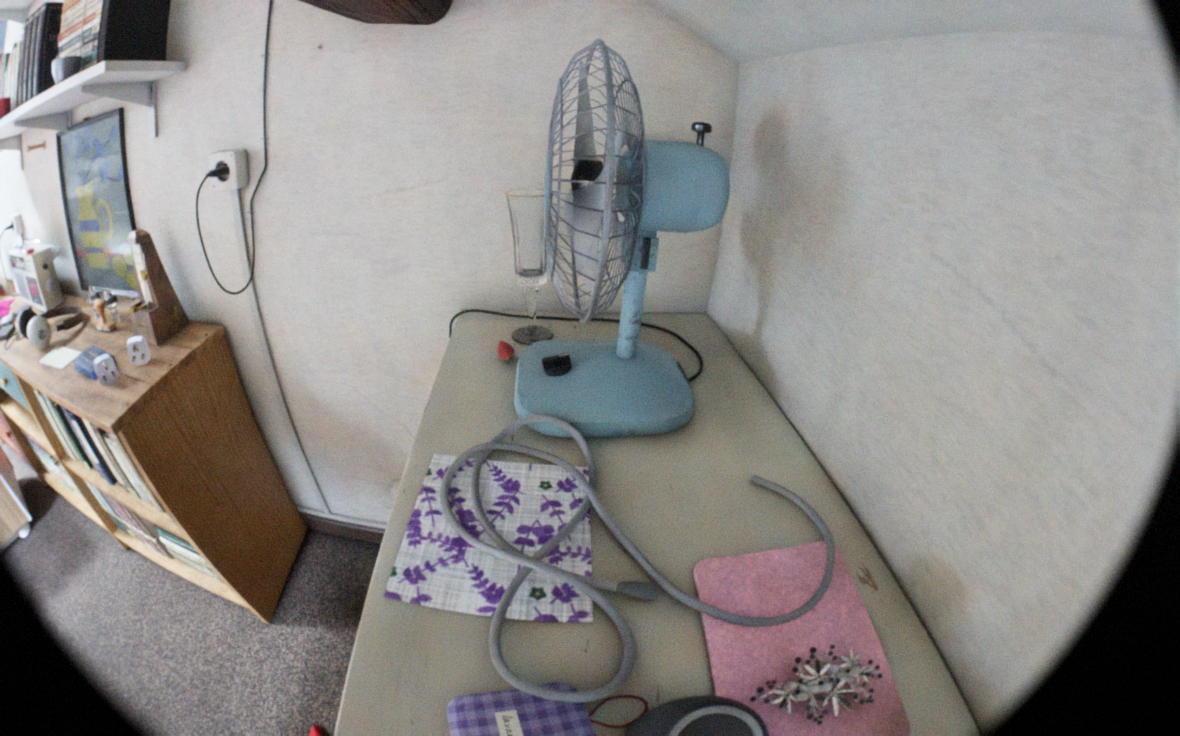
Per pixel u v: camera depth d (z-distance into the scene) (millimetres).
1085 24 79
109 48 348
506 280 714
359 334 733
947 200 242
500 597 242
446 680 170
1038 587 77
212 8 505
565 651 202
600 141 648
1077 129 111
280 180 629
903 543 226
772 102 524
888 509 260
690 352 612
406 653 184
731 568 263
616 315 723
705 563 271
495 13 572
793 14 367
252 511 688
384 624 203
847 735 94
